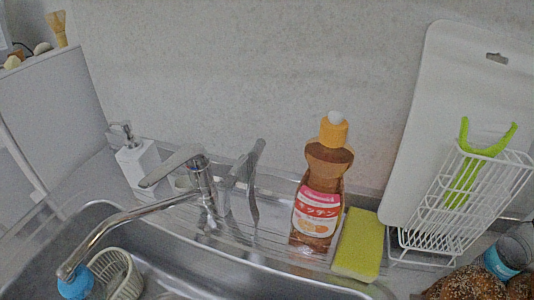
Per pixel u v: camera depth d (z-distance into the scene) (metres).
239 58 0.320
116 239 0.455
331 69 0.285
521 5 0.148
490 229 0.296
